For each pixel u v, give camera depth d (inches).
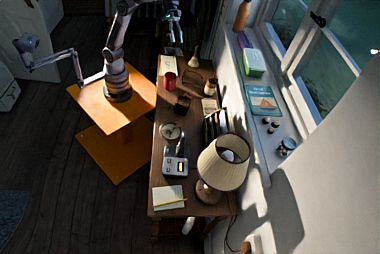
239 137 31.72
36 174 67.81
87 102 59.25
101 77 55.43
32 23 70.24
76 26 122.89
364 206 15.52
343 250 16.96
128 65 71.24
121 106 60.42
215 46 68.47
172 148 45.40
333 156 20.10
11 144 71.80
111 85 56.91
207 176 31.73
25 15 67.77
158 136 47.69
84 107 58.07
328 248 18.72
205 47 81.61
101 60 107.06
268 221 31.24
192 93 57.81
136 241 62.41
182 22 106.51
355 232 16.04
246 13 51.27
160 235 64.60
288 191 27.07
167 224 60.72
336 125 19.95
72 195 66.72
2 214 58.31
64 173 70.43
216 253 54.72
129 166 75.47
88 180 70.68
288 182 27.21
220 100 59.35
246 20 53.20
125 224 64.72
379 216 14.41
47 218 60.35
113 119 57.33
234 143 34.09
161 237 64.31
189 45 94.60
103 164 74.30
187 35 99.18
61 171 70.61
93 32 120.83
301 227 23.76
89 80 53.81
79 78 51.99
